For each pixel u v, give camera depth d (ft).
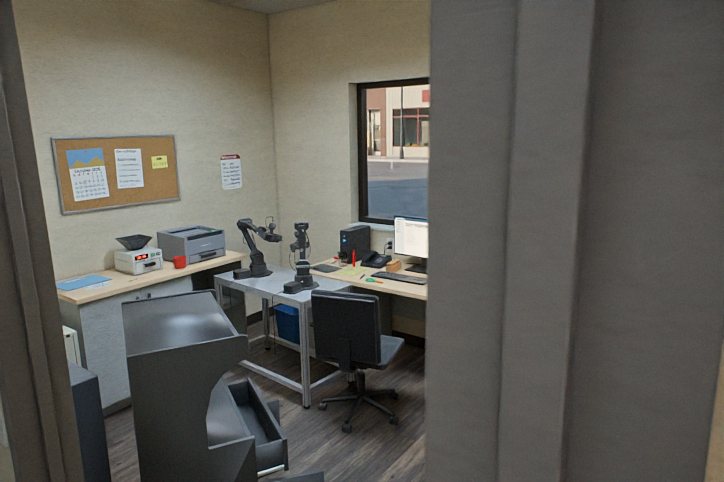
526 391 0.741
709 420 0.649
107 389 10.869
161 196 13.154
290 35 14.977
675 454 0.679
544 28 0.638
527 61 0.657
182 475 5.819
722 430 2.056
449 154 0.791
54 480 3.801
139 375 5.406
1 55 3.272
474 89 0.748
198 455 5.857
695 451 0.664
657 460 0.693
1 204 3.362
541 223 0.684
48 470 3.779
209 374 5.732
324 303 9.855
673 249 0.636
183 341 5.736
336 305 9.768
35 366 3.602
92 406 6.614
